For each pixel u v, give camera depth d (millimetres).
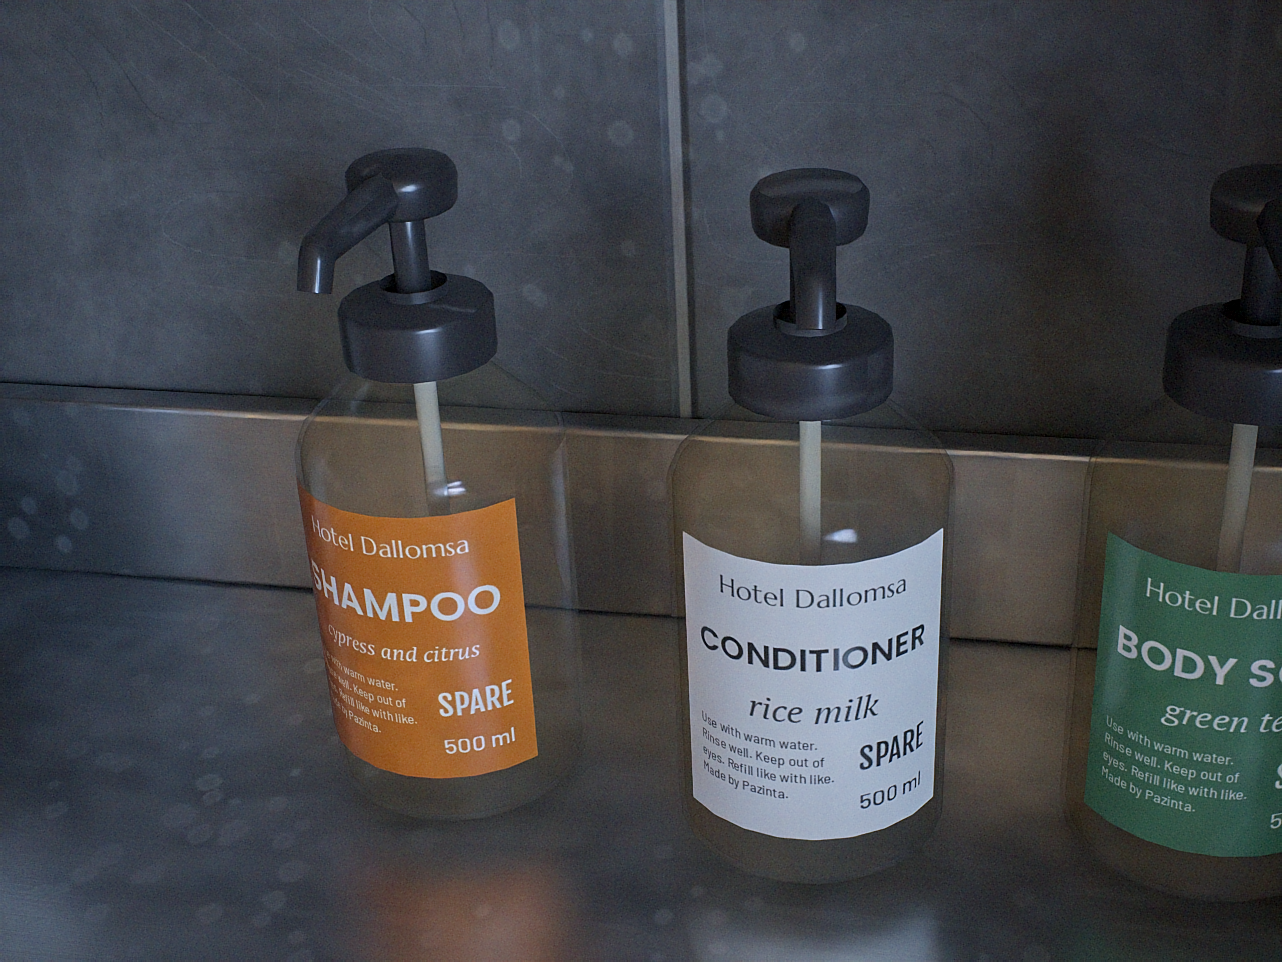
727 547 568
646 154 529
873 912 455
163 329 595
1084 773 457
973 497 541
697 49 511
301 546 605
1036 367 534
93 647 588
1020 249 518
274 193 562
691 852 479
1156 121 492
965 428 548
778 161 521
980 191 512
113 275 589
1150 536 535
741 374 419
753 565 417
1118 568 422
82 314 599
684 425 558
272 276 576
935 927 449
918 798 458
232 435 590
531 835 489
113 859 488
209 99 551
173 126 559
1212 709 419
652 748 523
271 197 563
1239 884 458
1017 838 478
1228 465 519
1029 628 558
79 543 625
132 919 465
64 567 632
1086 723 524
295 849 488
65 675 573
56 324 603
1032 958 437
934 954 440
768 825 452
